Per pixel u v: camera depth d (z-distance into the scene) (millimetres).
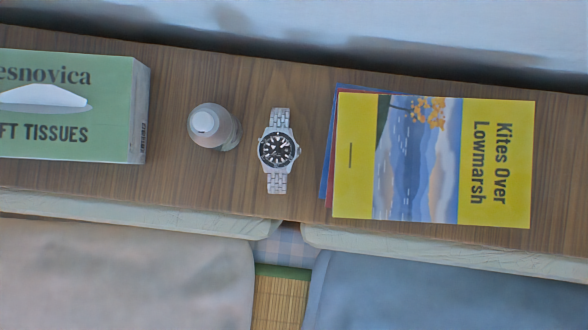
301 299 1275
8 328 1159
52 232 1204
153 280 1175
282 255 1284
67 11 828
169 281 1171
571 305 1181
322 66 810
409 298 1176
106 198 809
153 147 808
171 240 1204
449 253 869
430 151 734
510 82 933
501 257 867
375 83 809
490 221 731
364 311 1177
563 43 682
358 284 1182
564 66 790
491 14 604
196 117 662
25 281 1169
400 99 736
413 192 732
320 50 861
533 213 802
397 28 694
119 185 806
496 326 1159
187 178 806
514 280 1194
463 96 807
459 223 731
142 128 785
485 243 802
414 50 793
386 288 1179
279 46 869
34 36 813
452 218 731
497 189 732
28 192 872
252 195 805
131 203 871
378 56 855
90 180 807
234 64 810
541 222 802
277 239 1286
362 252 884
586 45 681
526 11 583
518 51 738
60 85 735
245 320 1206
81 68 736
